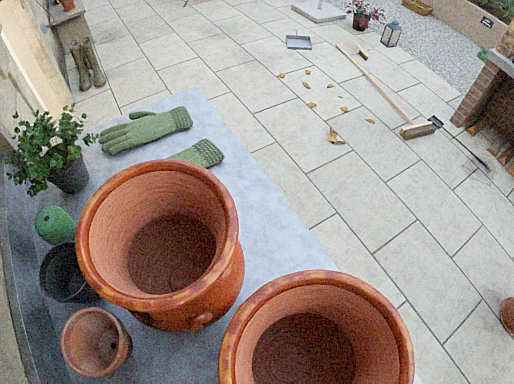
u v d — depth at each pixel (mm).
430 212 1678
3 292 396
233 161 691
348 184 1769
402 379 242
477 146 2027
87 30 2526
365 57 2540
